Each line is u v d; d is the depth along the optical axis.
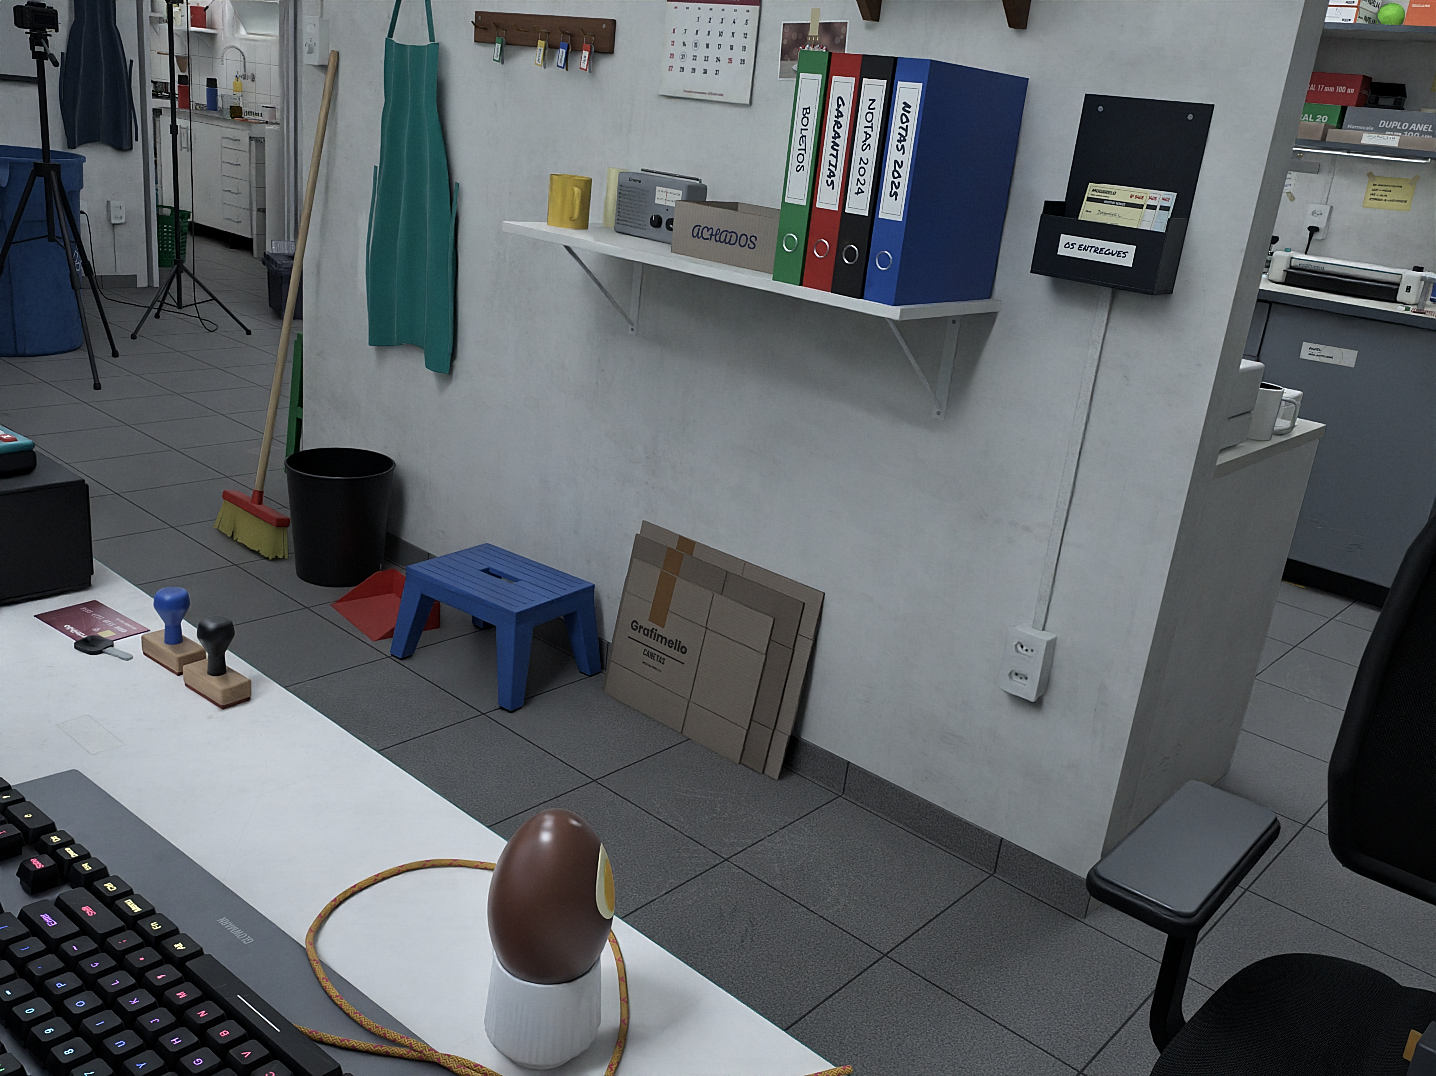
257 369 5.255
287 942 0.691
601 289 2.518
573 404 2.789
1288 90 1.729
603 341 2.690
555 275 2.754
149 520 3.457
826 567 2.392
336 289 3.334
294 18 6.970
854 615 2.368
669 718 2.634
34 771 0.836
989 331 2.075
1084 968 2.014
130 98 6.390
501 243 2.856
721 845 2.237
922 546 2.238
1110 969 2.019
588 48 2.521
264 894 0.739
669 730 2.626
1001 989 1.942
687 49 2.385
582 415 2.776
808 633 2.423
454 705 2.628
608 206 2.484
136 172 6.545
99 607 1.084
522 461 2.943
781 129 2.283
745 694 2.504
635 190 2.352
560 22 2.587
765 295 2.375
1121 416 1.949
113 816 0.785
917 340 2.170
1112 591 2.011
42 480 1.070
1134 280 1.822
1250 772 2.730
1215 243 1.810
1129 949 2.075
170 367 5.126
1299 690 3.193
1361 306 3.691
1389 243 4.236
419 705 2.612
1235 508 2.208
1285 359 3.880
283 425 4.495
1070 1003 1.928
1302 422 2.497
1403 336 3.652
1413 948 2.166
